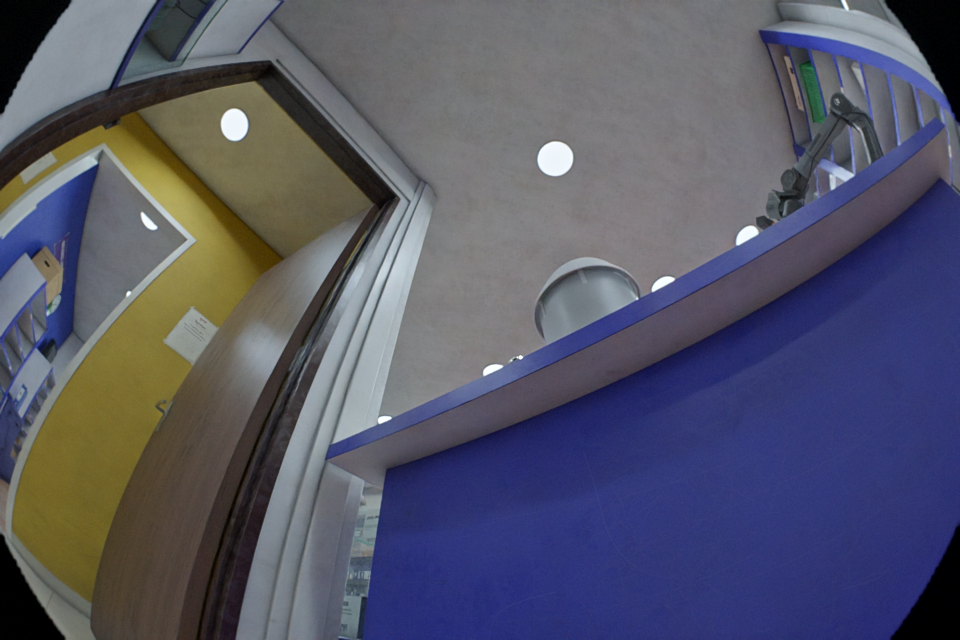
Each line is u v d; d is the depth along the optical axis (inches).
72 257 80.45
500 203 84.69
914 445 5.88
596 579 12.12
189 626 12.55
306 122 52.87
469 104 68.82
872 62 21.12
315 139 55.13
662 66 60.15
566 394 19.20
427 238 91.05
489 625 13.03
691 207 83.03
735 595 8.26
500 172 79.42
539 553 14.50
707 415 13.88
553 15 55.05
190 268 65.43
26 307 44.99
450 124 71.81
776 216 29.11
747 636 6.79
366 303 41.48
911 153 7.64
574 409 19.03
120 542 21.99
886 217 10.56
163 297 56.95
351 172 59.81
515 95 67.38
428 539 18.76
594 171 78.51
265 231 87.81
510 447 20.02
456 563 16.58
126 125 54.68
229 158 72.90
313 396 29.40
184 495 22.32
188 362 57.35
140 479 30.08
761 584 7.88
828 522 7.46
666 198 81.94
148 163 60.54
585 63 61.76
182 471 25.52
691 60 58.01
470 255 94.52
